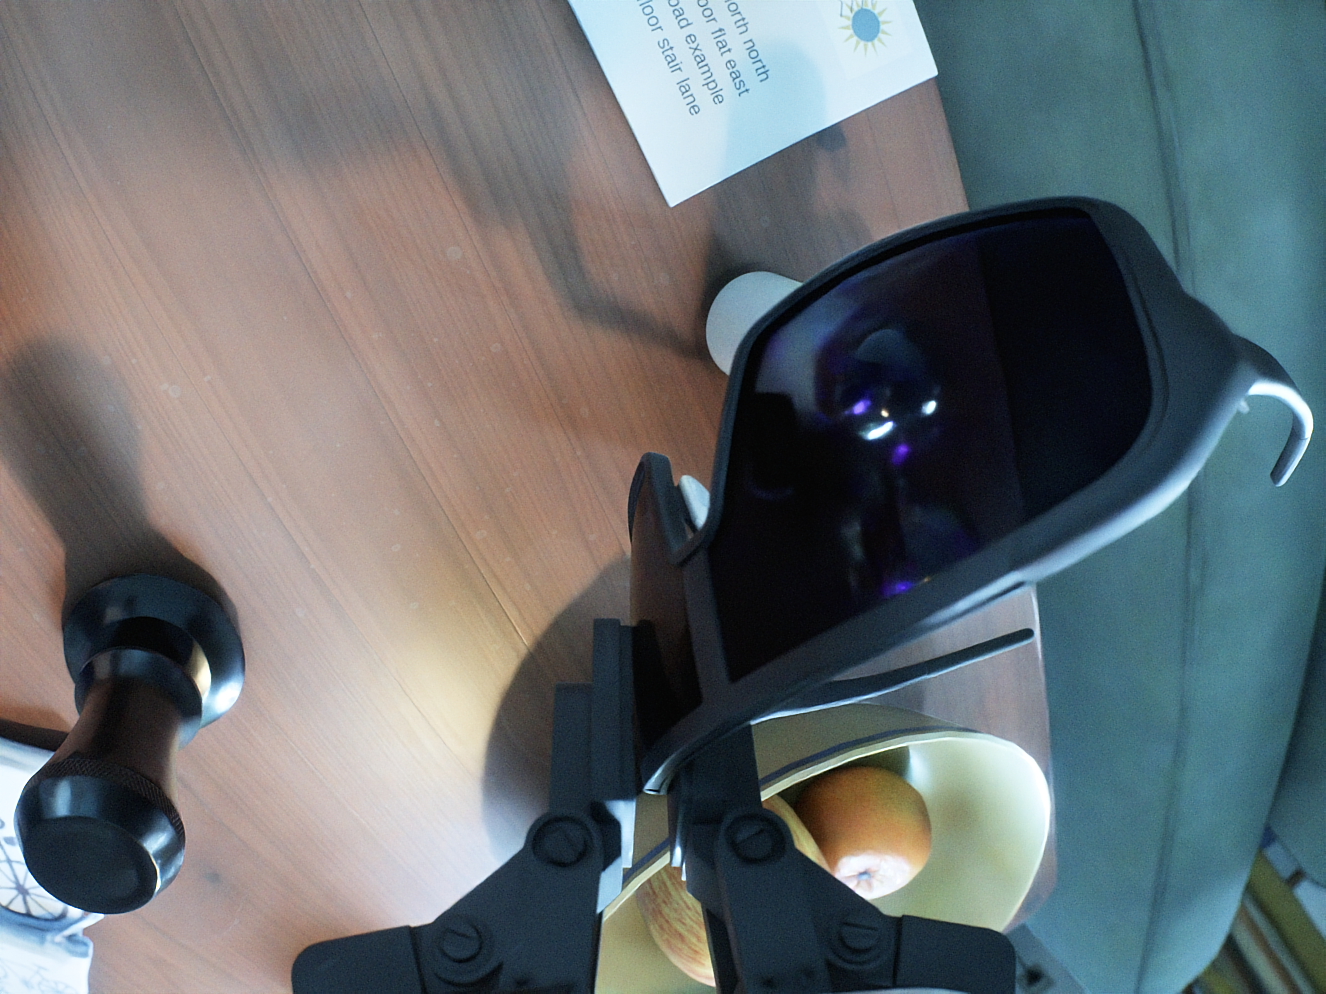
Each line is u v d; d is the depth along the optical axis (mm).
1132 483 81
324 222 203
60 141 168
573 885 110
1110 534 83
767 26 221
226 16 173
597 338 243
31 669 215
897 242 117
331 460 228
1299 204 274
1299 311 297
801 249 255
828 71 233
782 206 247
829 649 95
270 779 259
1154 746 447
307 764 262
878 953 108
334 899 289
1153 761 455
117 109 171
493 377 237
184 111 179
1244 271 279
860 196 255
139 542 215
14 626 208
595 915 107
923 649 347
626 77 214
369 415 228
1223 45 233
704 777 123
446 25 194
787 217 249
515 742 289
